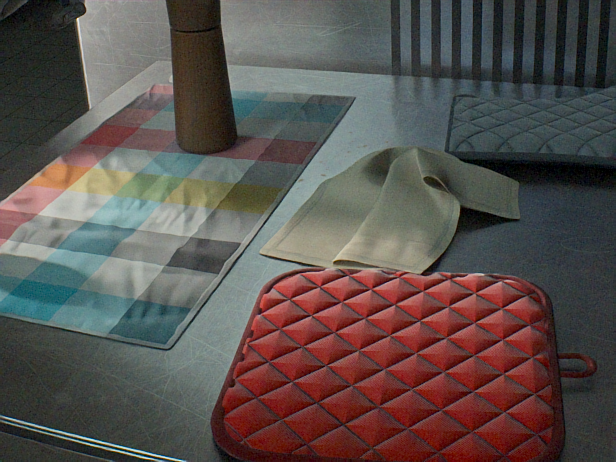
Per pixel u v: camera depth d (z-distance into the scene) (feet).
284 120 2.872
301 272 1.983
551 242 2.094
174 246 2.150
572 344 1.717
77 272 2.055
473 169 2.319
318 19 3.317
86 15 3.619
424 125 2.794
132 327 1.844
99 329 1.839
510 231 2.156
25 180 2.541
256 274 2.034
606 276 1.938
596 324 1.773
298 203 2.352
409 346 1.695
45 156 2.694
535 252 2.057
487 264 2.023
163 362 1.734
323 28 3.325
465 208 2.279
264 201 2.361
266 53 3.433
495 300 1.824
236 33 3.441
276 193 2.399
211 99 2.597
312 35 3.348
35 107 10.866
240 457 1.444
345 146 2.676
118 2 3.550
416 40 3.230
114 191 2.448
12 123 10.405
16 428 1.575
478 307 1.804
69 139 2.810
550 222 2.184
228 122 2.654
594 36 3.027
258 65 3.463
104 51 3.655
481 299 1.831
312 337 1.739
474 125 2.560
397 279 1.924
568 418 1.513
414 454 1.415
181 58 2.561
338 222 2.235
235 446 1.458
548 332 1.714
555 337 1.706
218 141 2.642
